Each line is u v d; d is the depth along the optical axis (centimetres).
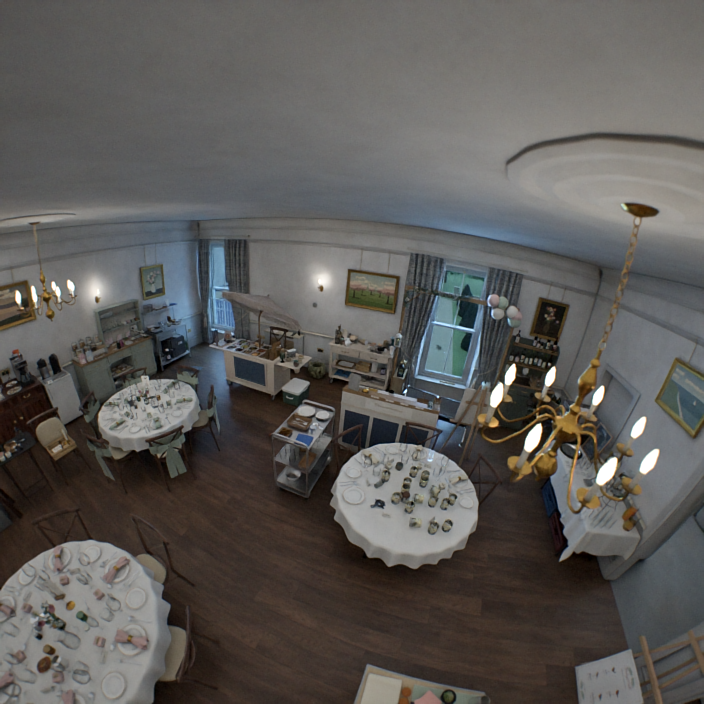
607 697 90.4
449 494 249.8
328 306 572.2
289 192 178.1
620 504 219.2
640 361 255.7
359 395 361.1
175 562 216.7
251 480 336.1
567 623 170.3
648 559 209.0
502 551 256.9
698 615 127.5
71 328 375.1
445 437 450.6
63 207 140.7
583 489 61.6
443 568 243.2
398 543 201.2
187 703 110.7
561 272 396.8
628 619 155.2
